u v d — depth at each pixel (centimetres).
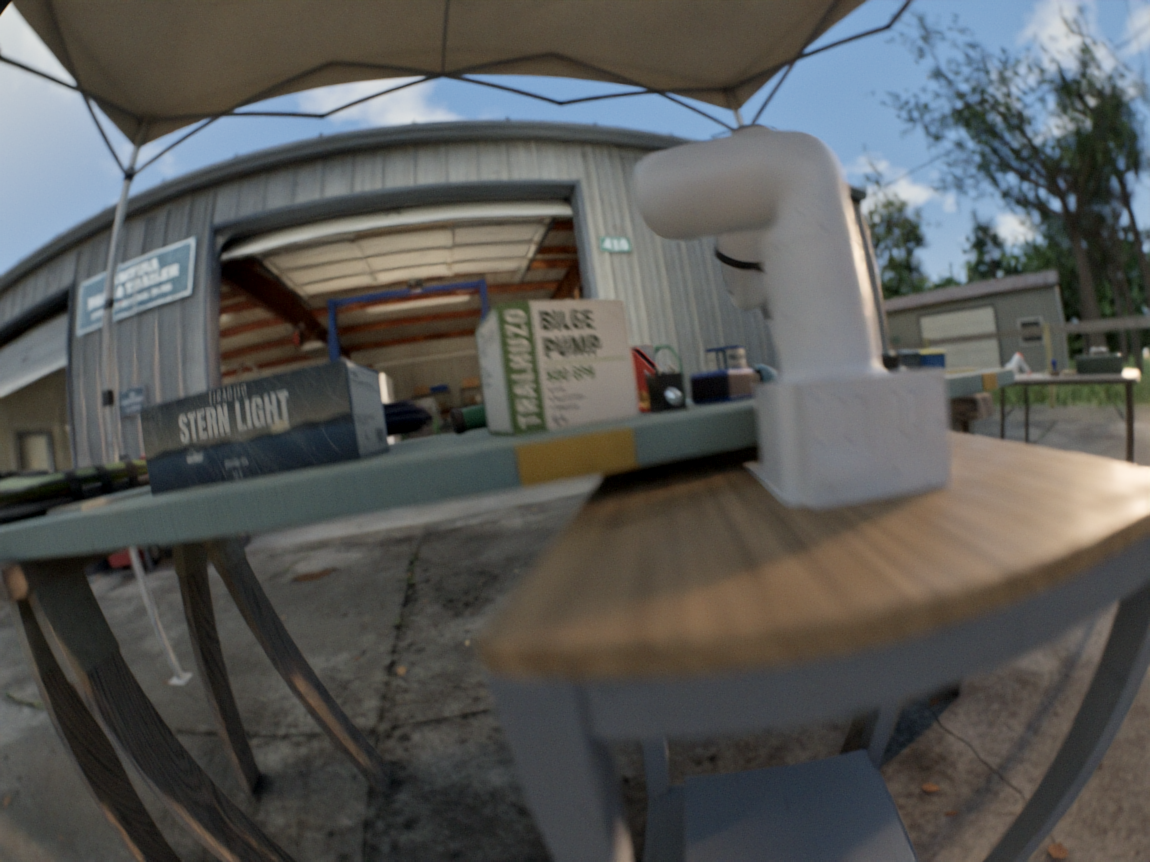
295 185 284.0
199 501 21.9
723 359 75.2
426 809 63.5
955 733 54.0
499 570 212.3
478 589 189.3
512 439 31.9
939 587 10.8
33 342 180.4
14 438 234.8
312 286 520.2
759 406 29.2
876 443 21.1
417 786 70.3
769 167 24.2
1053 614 9.4
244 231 284.4
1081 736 10.0
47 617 15.1
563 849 14.5
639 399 48.0
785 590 13.8
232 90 90.7
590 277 376.9
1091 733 9.1
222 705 56.9
